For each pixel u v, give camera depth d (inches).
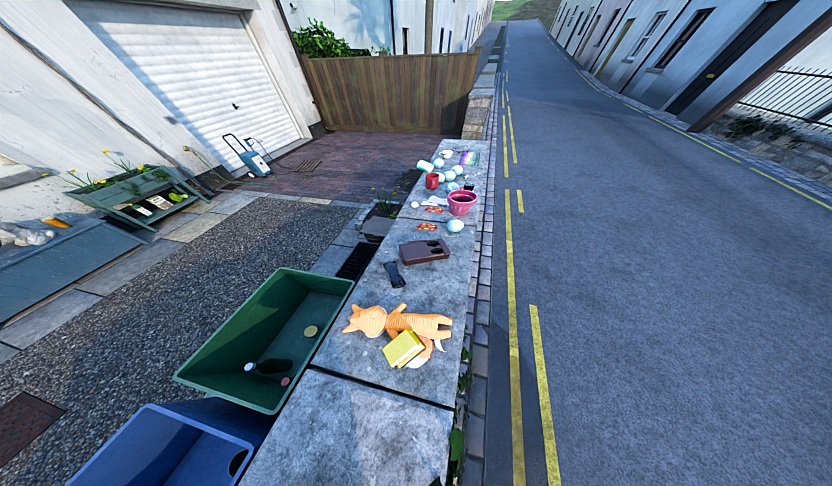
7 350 58.22
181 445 27.42
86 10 77.86
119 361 55.13
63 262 70.35
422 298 27.53
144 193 96.31
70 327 62.70
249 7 116.86
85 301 69.18
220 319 62.84
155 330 61.04
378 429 18.26
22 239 64.59
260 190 120.77
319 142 179.47
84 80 74.95
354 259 67.55
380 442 17.65
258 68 140.00
